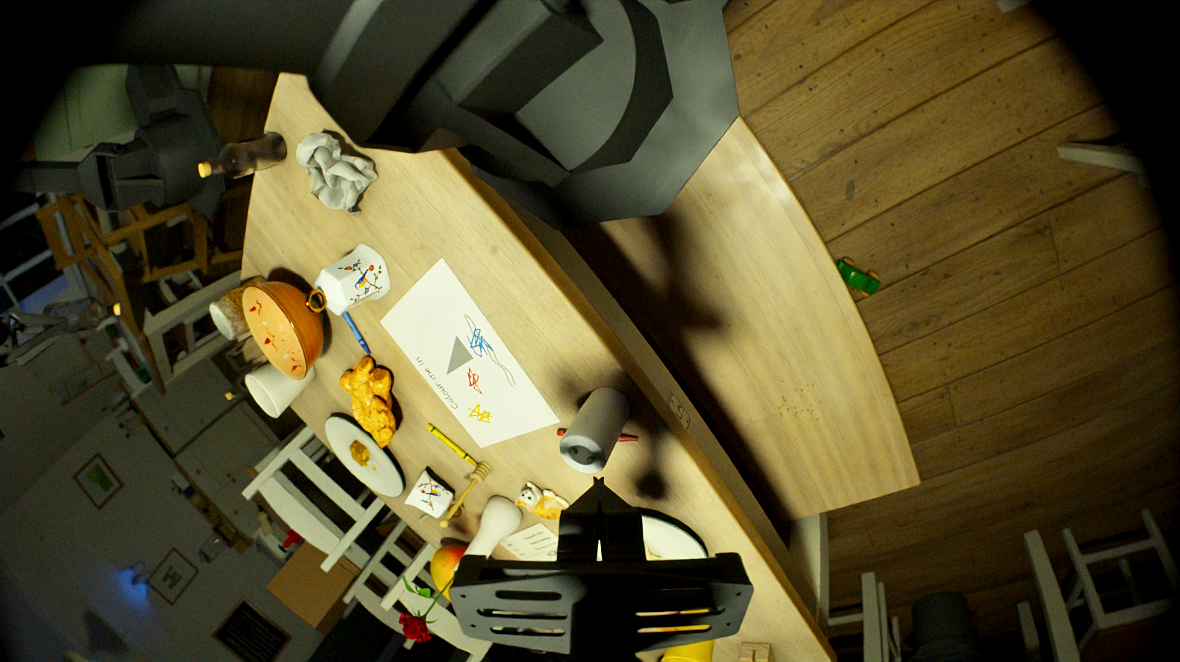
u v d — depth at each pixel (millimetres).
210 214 423
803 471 691
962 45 370
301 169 331
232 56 62
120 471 2238
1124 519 671
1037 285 571
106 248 815
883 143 588
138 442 2424
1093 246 430
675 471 411
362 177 300
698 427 479
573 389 393
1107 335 502
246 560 2907
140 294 1530
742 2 514
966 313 707
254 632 2721
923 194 610
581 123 165
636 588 172
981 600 1209
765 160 410
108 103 617
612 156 195
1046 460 773
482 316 376
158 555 2321
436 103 128
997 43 325
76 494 1871
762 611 523
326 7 65
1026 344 656
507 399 439
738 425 689
